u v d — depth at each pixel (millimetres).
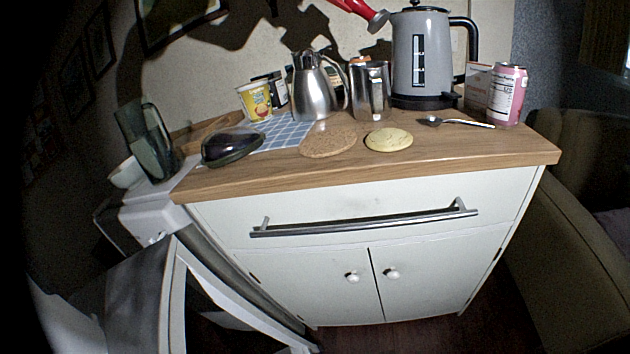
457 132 332
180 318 163
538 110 750
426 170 278
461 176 315
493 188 338
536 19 511
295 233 302
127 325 105
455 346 721
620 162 593
